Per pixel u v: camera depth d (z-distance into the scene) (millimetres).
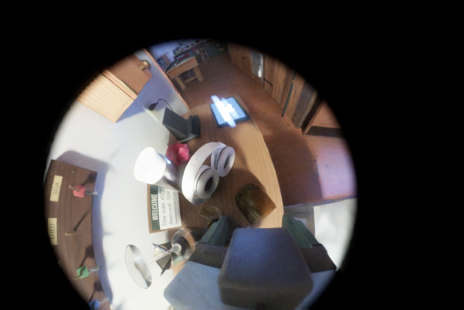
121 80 96
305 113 587
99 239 151
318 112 411
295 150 857
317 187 701
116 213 208
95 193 144
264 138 1049
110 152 200
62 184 85
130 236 232
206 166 211
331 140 585
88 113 119
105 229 171
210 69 1882
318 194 688
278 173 940
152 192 263
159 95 410
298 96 532
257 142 268
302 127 804
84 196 128
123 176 240
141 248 255
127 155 255
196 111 405
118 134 219
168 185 220
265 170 250
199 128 375
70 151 101
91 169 153
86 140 133
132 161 273
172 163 207
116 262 171
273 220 223
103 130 172
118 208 216
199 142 362
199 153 171
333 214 139
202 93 1705
